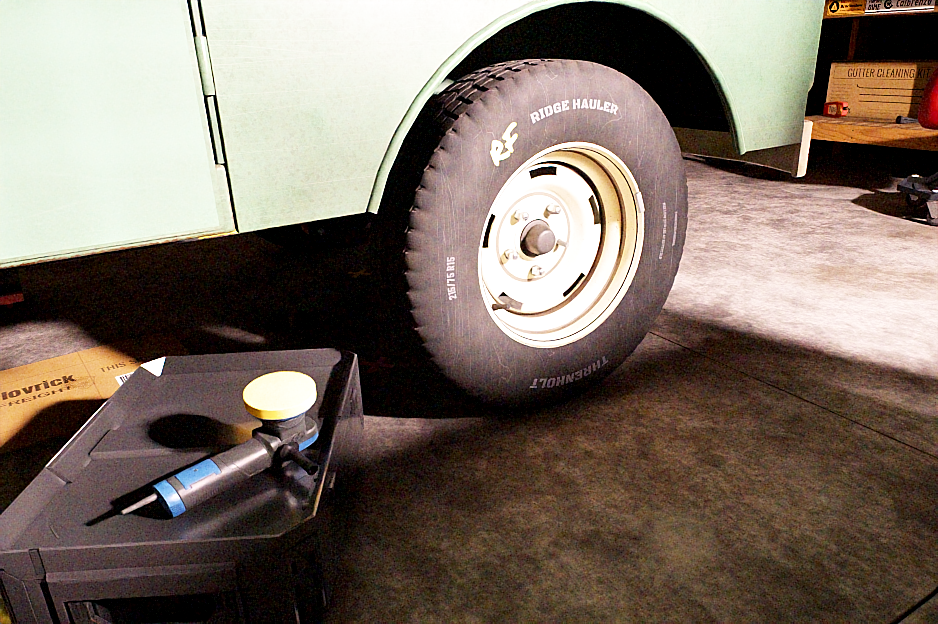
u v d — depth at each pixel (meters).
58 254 0.844
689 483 1.194
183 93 0.859
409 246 1.157
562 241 1.446
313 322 1.966
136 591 0.842
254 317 2.025
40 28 0.765
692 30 1.267
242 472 0.953
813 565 1.000
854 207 3.014
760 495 1.156
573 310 1.465
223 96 0.884
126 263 2.609
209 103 0.883
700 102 1.566
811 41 1.450
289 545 0.840
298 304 2.113
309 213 0.990
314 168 0.974
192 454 1.053
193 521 0.901
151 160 0.863
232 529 0.883
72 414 1.499
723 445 1.301
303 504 0.909
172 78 0.848
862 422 1.360
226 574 0.839
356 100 0.977
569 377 1.418
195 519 0.905
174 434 1.092
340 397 1.170
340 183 1.001
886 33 3.883
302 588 0.873
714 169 3.997
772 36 1.383
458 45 1.033
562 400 1.455
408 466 1.274
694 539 1.061
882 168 3.836
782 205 3.099
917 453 1.254
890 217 2.832
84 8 0.780
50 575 0.831
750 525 1.086
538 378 1.374
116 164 0.844
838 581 0.969
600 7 1.570
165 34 0.829
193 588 0.844
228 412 1.172
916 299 1.965
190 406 1.197
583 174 1.408
